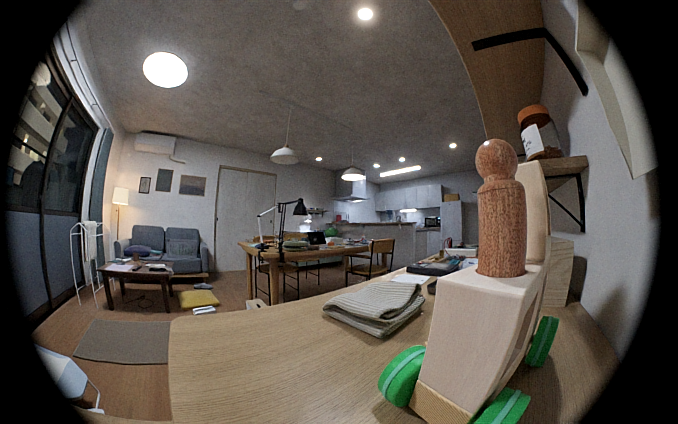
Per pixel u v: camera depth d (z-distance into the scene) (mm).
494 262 58
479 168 70
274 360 120
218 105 1842
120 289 1109
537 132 144
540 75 121
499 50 127
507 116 271
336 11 807
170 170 2392
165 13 423
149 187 2125
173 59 875
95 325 395
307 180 4368
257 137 2866
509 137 353
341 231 4360
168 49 781
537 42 71
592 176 70
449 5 95
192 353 99
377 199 6041
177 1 381
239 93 1696
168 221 2364
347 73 1505
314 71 1479
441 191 4454
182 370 74
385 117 2278
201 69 1184
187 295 1496
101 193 1151
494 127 332
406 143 3030
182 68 1024
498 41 112
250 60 1239
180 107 1673
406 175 5065
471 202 4035
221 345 124
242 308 1643
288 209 3989
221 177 3101
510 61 135
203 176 2827
